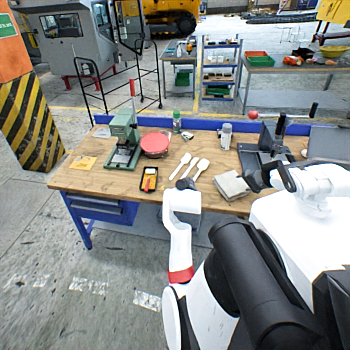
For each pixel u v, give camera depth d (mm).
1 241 1873
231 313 444
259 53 3459
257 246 463
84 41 4088
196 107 3691
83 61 4316
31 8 3687
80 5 3538
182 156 1399
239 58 3190
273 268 431
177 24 9288
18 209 2104
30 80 2218
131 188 1198
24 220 1993
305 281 416
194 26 9109
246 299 381
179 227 636
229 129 1337
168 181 1223
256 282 385
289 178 464
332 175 454
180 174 1263
